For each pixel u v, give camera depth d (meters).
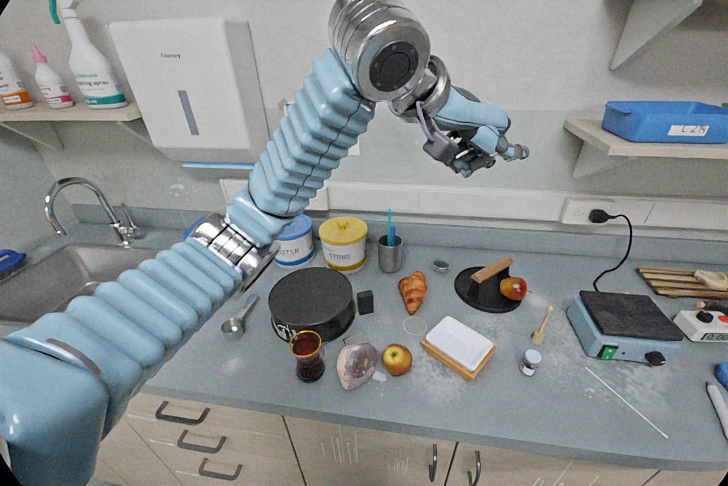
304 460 0.740
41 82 0.804
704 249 0.879
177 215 1.106
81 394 0.156
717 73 0.675
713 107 0.608
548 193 0.854
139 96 0.770
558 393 0.589
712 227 0.835
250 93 0.787
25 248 1.052
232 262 0.346
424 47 0.234
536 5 0.663
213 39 0.674
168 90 0.751
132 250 1.025
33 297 0.958
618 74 0.706
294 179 0.312
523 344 0.685
